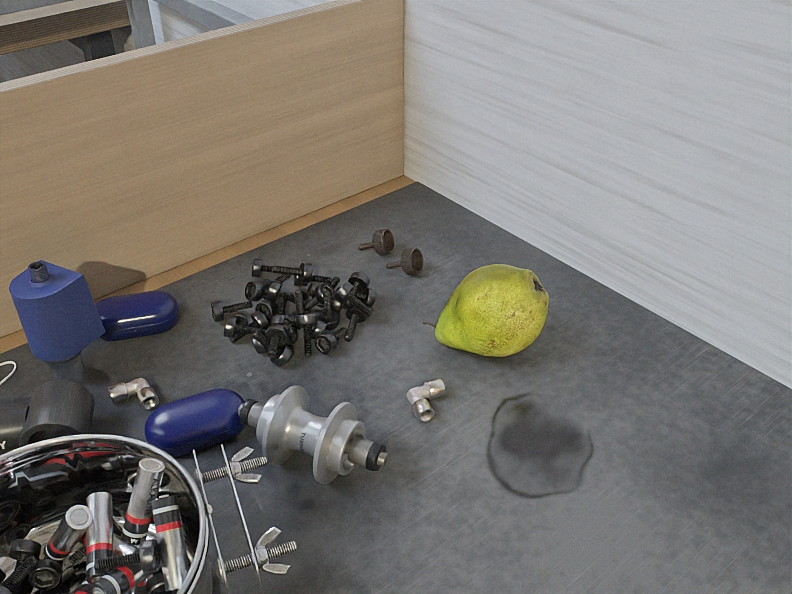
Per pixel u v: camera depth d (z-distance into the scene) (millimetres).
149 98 643
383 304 680
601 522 499
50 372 616
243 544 489
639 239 656
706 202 593
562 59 645
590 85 633
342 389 597
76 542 452
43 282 554
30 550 466
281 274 718
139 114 644
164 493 480
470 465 537
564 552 482
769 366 606
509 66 693
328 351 623
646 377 604
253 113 713
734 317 613
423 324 658
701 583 464
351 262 732
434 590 462
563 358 623
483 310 582
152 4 1210
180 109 665
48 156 612
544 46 654
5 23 1162
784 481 523
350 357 626
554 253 740
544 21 644
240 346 638
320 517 504
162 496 448
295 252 746
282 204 782
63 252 657
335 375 610
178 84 654
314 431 512
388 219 791
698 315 639
